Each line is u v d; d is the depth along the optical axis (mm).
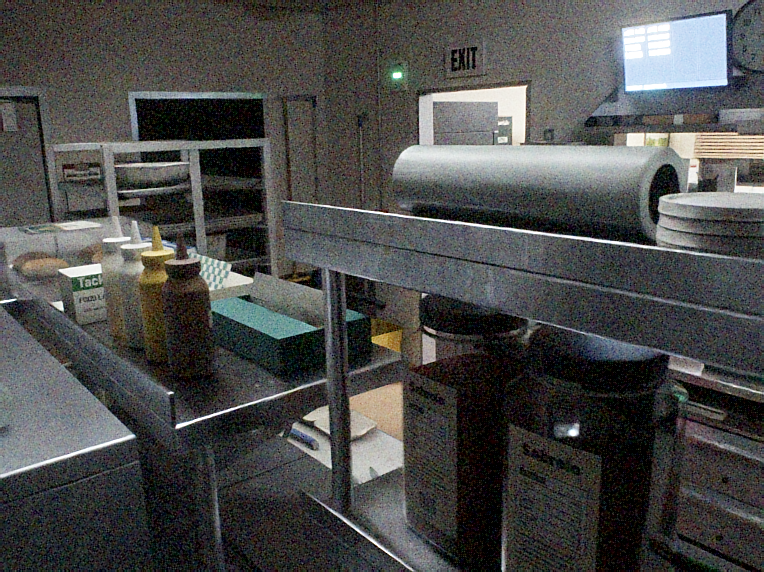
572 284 435
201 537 802
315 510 761
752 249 420
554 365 530
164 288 841
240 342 940
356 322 928
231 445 823
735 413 2449
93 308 1128
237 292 1159
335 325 730
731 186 2957
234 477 1496
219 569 822
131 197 1884
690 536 2584
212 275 1195
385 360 907
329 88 5158
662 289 387
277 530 1292
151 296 899
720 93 2915
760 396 2242
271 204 2149
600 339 558
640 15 3142
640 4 3133
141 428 1760
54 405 787
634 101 3233
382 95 4685
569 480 525
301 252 692
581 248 425
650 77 3040
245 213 2230
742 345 356
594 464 507
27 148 3958
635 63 3070
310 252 678
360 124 4850
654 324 394
